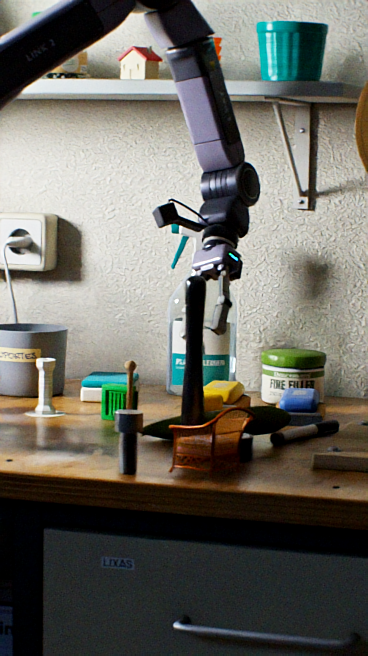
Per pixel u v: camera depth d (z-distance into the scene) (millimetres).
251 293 2321
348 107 2252
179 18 1965
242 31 2285
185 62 1987
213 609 1679
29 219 2360
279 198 2295
